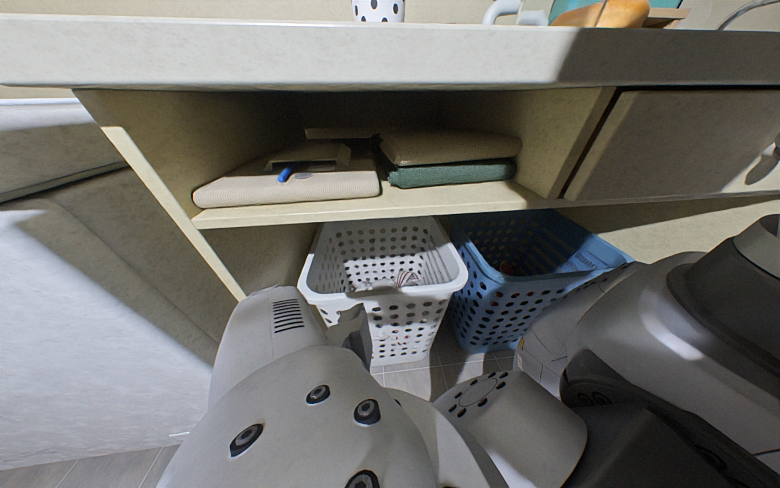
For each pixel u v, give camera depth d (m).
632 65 0.160
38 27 0.116
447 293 0.483
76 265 0.189
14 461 0.485
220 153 0.283
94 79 0.132
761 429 0.073
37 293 0.189
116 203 0.222
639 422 0.096
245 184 0.250
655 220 0.500
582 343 0.130
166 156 0.208
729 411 0.079
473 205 0.259
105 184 0.215
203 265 0.327
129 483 0.525
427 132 0.363
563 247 0.696
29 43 0.120
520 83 0.160
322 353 0.055
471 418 0.121
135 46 0.125
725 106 0.200
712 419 0.083
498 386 0.132
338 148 0.352
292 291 0.109
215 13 0.500
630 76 0.164
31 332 0.220
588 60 0.155
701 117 0.204
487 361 0.760
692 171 0.243
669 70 0.165
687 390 0.087
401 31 0.134
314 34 0.130
